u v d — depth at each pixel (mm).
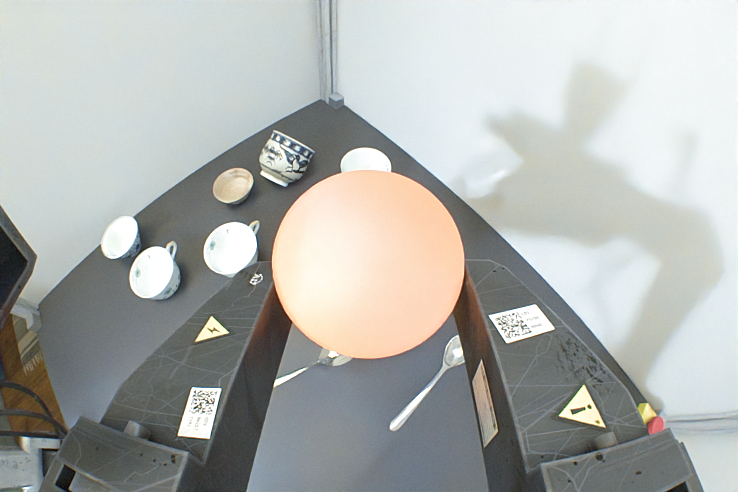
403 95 520
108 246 457
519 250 539
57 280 448
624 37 191
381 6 402
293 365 442
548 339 70
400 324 94
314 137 634
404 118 562
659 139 225
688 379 316
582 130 304
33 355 950
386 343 93
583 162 330
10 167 253
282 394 422
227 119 548
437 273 98
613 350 456
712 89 143
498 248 546
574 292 476
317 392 427
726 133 152
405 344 93
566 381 58
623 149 271
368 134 645
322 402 422
